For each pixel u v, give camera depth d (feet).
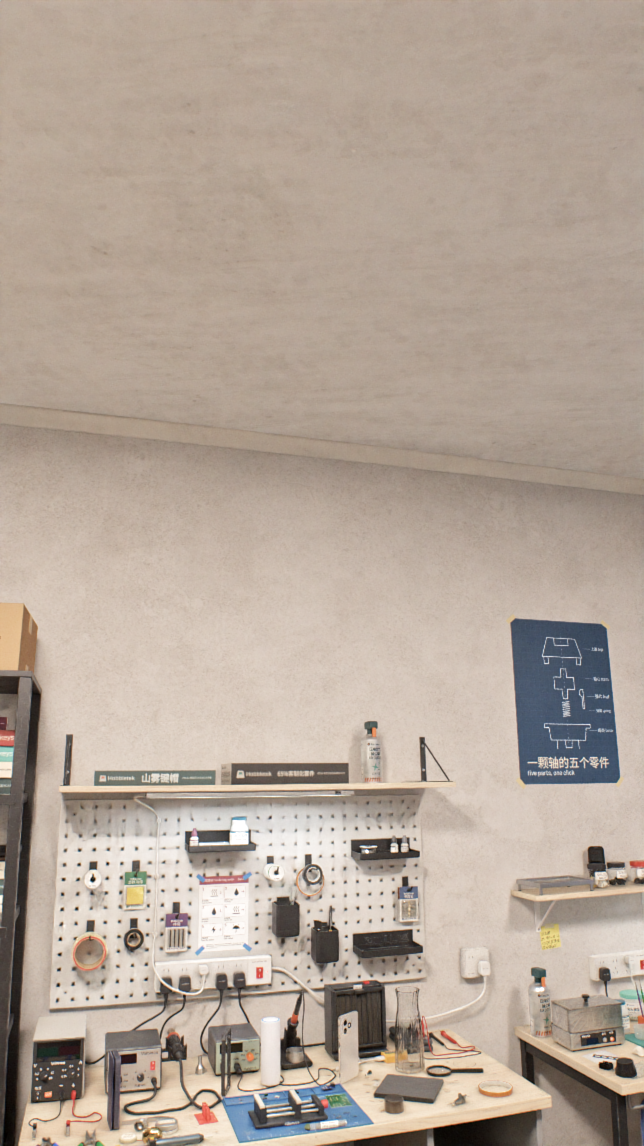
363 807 7.983
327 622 8.467
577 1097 7.908
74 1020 6.462
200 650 7.977
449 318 6.553
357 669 8.429
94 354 7.012
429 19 3.892
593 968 8.246
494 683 8.875
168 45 4.015
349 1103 5.826
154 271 5.881
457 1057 6.820
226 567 8.290
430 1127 5.573
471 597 9.076
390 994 7.635
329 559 8.667
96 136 4.600
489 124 4.562
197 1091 6.122
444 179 5.001
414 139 4.674
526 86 4.296
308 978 7.385
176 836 7.373
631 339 6.877
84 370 7.281
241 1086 6.228
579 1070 6.753
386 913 7.768
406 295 6.233
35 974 6.772
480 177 4.985
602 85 4.282
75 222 5.329
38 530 7.802
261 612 8.275
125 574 7.950
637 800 9.035
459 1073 6.440
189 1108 5.784
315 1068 6.627
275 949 7.367
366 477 9.077
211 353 7.041
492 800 8.496
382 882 7.838
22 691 6.124
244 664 8.075
